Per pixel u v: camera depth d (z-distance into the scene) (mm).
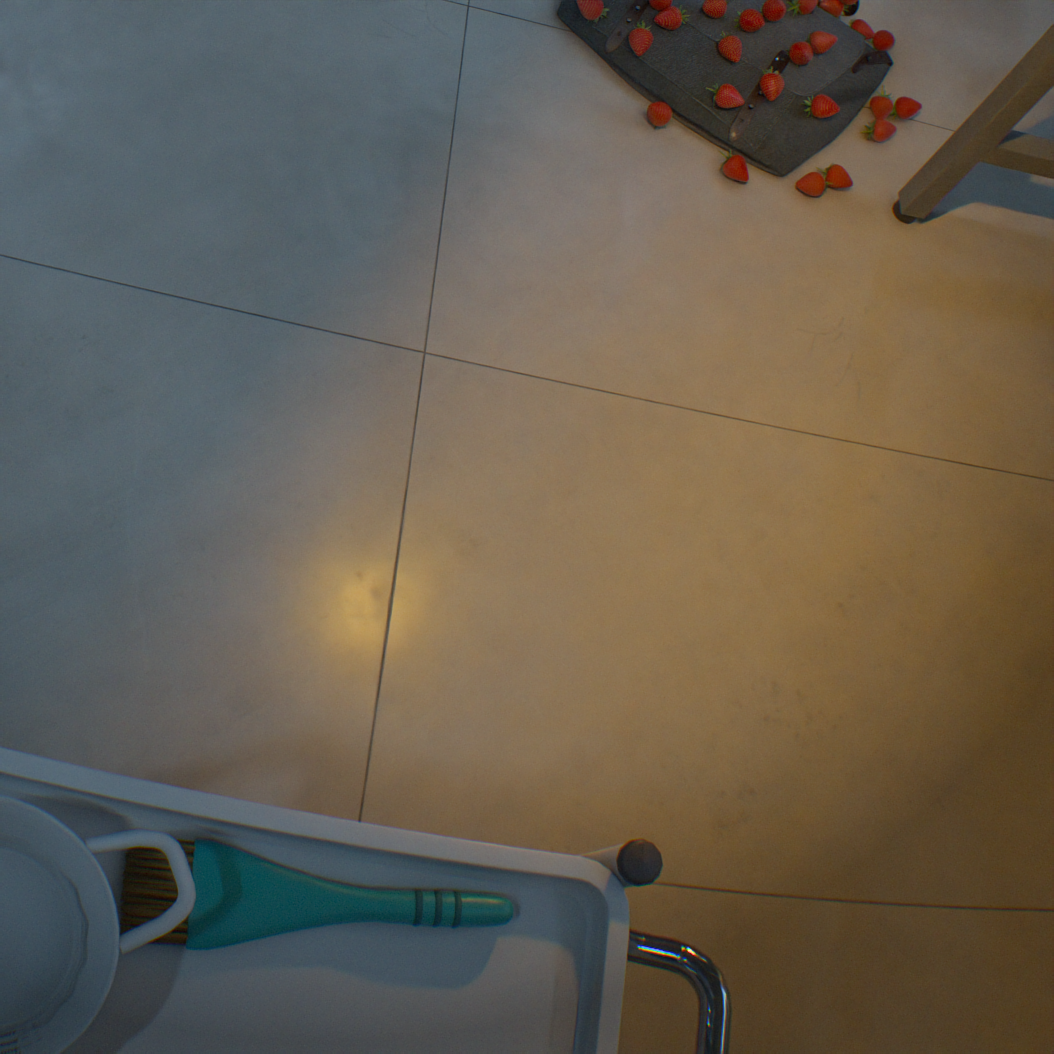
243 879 609
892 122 2041
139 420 1548
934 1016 1279
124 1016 569
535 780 1385
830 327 1796
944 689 1516
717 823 1385
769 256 1847
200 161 1769
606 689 1457
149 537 1471
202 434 1553
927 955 1321
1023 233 1961
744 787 1413
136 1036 565
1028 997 1299
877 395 1746
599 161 1888
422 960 608
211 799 623
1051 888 1382
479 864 626
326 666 1422
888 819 1412
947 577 1605
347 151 1821
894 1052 1251
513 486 1583
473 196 1815
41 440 1512
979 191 1993
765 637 1523
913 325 1823
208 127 1803
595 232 1817
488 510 1560
